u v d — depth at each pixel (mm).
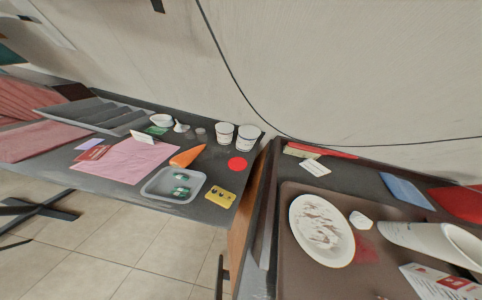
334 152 358
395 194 345
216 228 850
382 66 189
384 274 197
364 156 414
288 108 307
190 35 213
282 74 236
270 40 193
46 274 575
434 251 184
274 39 191
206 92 324
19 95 488
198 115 419
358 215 250
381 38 163
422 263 221
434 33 149
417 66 179
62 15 235
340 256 196
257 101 310
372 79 207
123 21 219
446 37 149
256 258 163
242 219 313
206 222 235
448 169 370
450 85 190
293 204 249
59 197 782
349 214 269
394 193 348
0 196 757
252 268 174
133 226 771
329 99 259
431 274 187
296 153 393
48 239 660
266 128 404
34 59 372
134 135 346
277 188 289
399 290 185
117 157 304
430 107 225
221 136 370
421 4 133
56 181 238
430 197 374
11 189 794
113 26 231
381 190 355
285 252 194
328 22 161
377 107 249
